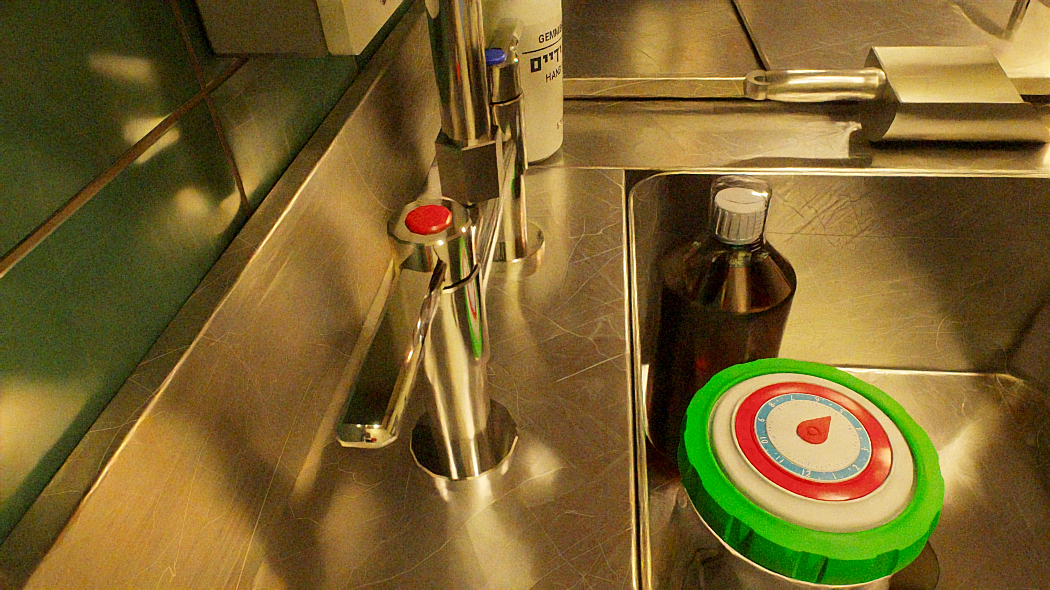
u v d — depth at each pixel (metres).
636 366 0.334
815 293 0.538
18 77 0.163
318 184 0.300
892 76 0.519
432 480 0.281
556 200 0.457
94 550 0.170
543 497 0.276
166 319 0.221
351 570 0.255
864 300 0.538
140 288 0.208
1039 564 0.444
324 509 0.276
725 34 0.675
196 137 0.235
